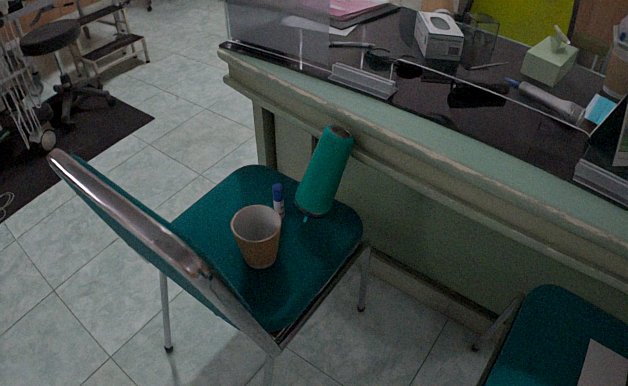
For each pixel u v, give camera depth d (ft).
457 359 3.828
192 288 1.778
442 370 3.754
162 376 3.726
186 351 3.931
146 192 5.597
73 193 5.604
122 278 4.554
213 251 2.951
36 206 5.415
